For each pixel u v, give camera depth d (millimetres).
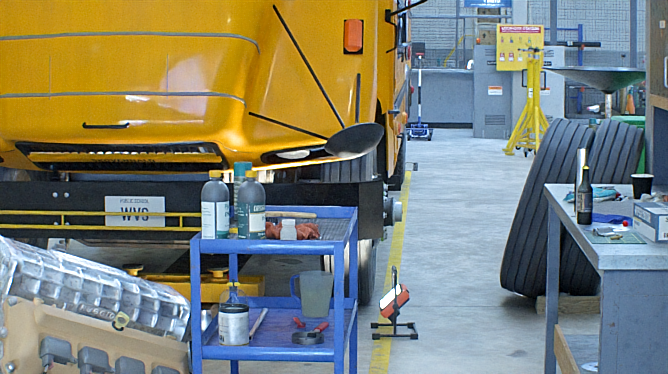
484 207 11887
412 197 12617
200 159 6336
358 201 6635
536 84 16646
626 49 25937
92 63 6029
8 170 7361
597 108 17963
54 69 6058
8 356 4023
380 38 8350
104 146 6278
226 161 6427
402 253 9402
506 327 7002
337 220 4805
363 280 7275
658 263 3941
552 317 5841
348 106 6300
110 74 6022
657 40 5549
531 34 19298
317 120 6295
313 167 8324
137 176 6919
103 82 6025
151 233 6666
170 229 6603
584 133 7481
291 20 6365
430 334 6853
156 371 4243
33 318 4070
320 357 4116
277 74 6328
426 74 21703
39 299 4148
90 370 4078
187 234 6653
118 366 4168
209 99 6043
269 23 6296
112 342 4201
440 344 6628
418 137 19269
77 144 6165
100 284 4358
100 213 6619
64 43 6040
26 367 4018
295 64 6332
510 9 23142
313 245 4078
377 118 8271
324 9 6373
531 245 7259
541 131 16778
